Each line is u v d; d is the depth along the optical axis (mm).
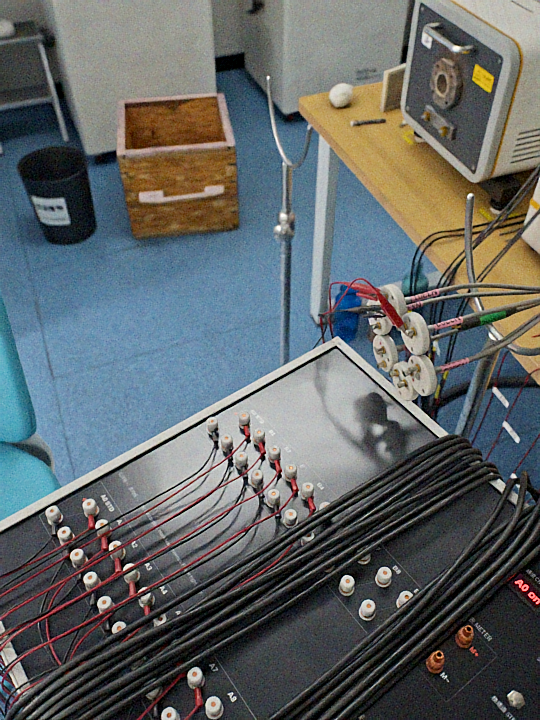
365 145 1623
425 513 663
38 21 3195
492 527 681
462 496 705
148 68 2780
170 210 2572
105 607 609
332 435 760
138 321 2327
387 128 1680
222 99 2652
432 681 579
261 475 705
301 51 3018
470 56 1278
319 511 668
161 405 2069
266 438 758
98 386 2123
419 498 678
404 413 782
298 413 782
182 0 2645
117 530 679
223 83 3597
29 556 660
